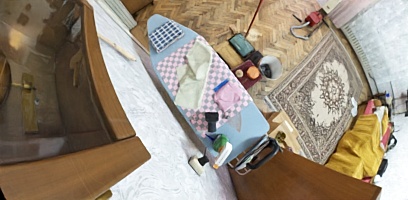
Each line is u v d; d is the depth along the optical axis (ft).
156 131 1.240
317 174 1.095
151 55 2.286
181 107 2.136
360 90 5.056
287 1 5.896
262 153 1.902
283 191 1.286
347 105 4.900
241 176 2.384
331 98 4.962
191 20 5.516
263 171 2.061
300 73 5.136
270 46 5.340
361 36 4.087
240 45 5.066
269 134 3.362
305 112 4.859
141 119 1.107
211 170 1.923
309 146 4.609
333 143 4.585
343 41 5.620
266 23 5.545
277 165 1.935
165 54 2.288
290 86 5.035
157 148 1.028
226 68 2.247
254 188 1.765
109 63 1.071
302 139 4.671
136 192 0.477
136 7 5.017
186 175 1.116
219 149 1.483
